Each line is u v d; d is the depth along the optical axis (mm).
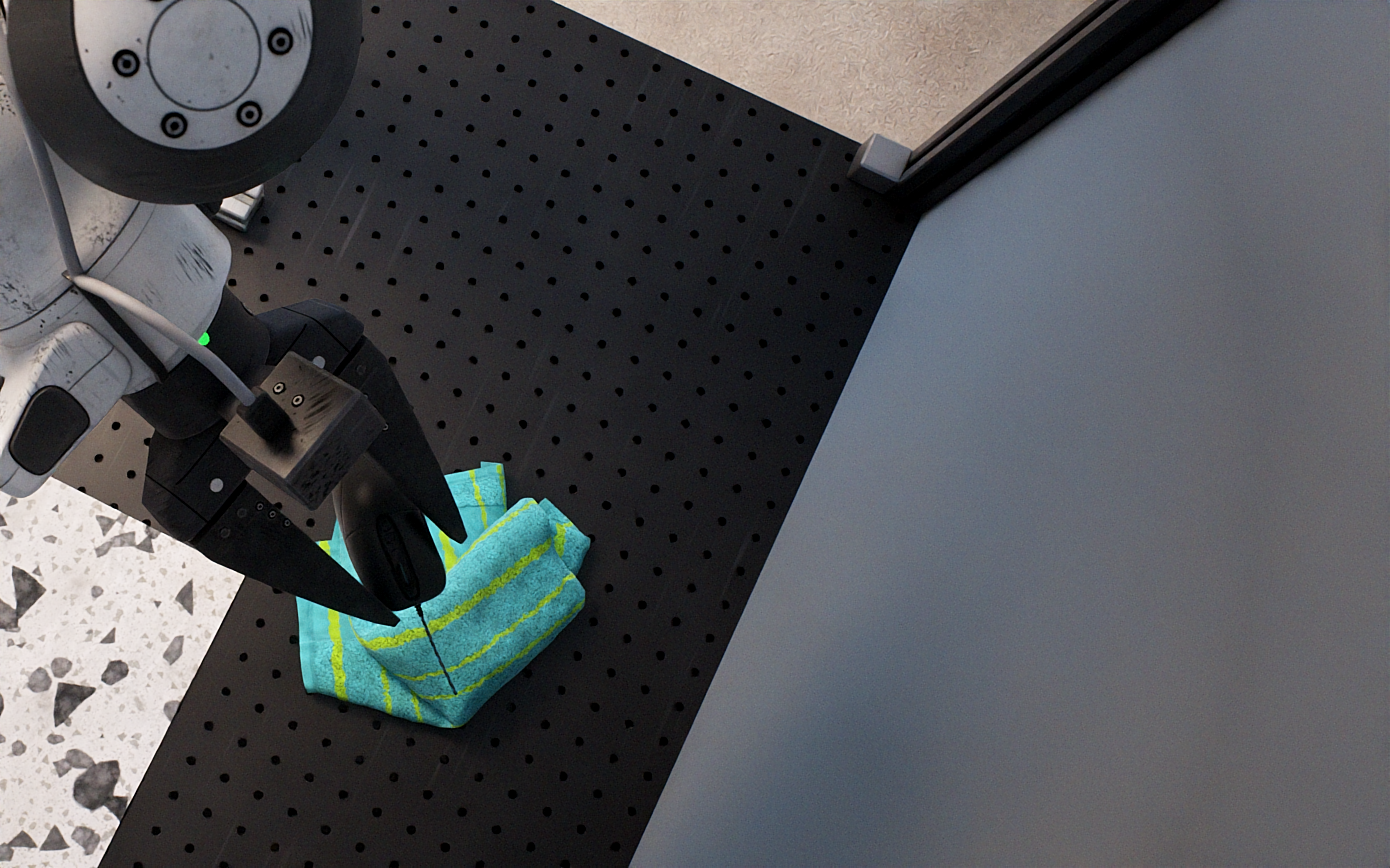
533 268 981
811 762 709
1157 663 468
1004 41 1790
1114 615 507
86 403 500
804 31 1792
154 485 561
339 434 479
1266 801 389
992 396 710
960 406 745
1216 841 400
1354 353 446
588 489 957
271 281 980
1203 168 607
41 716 931
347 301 978
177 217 499
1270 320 501
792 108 1776
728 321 975
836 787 665
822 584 819
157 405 530
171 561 947
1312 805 372
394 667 893
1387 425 415
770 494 956
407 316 976
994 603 601
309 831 921
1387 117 492
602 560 949
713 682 931
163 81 366
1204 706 434
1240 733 412
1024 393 675
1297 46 579
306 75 379
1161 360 563
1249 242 541
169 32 360
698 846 808
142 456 961
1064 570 557
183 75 366
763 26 1793
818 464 939
